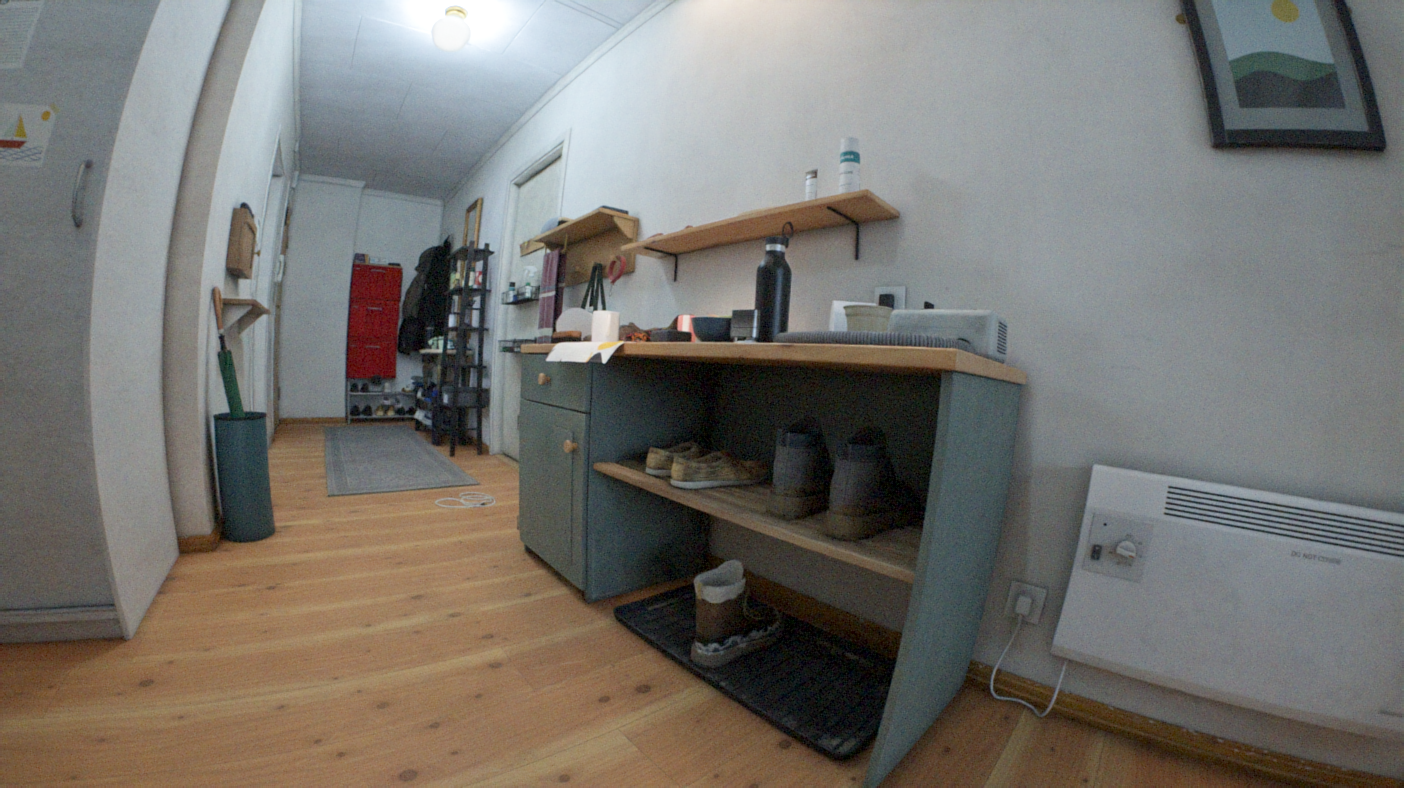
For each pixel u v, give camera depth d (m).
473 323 3.637
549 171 2.752
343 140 2.969
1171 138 0.630
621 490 1.363
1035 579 0.890
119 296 0.692
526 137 2.921
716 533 1.621
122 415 0.744
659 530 1.476
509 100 2.704
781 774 0.720
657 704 0.906
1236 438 0.597
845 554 0.731
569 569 1.359
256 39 1.045
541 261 2.791
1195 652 0.578
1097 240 0.777
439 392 3.392
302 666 0.795
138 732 0.443
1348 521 0.399
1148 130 0.661
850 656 1.109
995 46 0.866
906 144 1.075
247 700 0.640
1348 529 0.396
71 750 0.325
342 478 2.249
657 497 1.456
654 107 1.846
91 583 0.601
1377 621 0.329
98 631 0.594
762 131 1.422
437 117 2.837
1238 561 0.540
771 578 1.445
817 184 1.284
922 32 0.995
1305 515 0.460
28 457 0.492
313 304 3.791
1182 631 0.602
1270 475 0.546
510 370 3.163
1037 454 0.896
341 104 2.442
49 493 0.532
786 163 1.360
